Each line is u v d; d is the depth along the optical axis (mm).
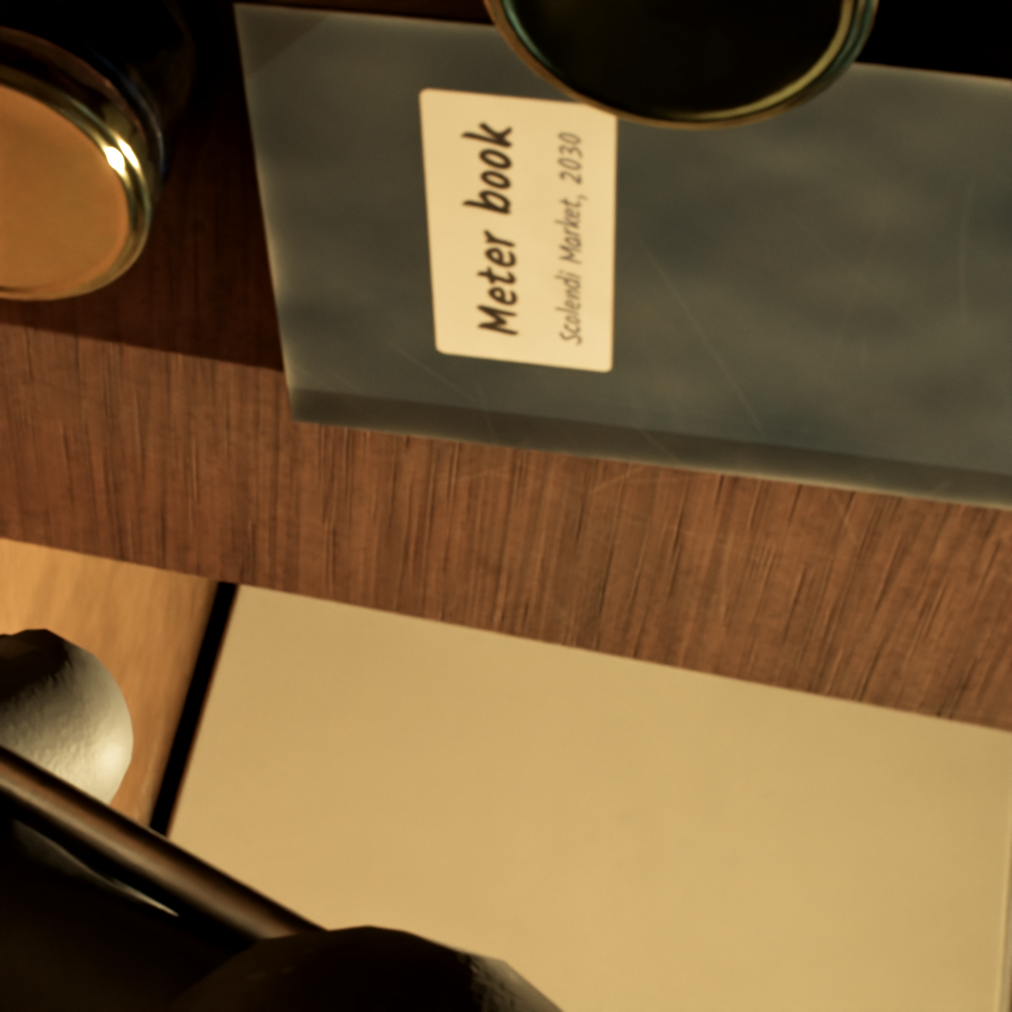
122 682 1348
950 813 1554
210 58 623
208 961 78
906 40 564
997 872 1532
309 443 749
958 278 608
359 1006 72
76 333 728
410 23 576
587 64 523
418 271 648
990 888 1525
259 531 793
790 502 725
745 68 515
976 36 563
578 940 1494
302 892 1505
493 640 1614
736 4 501
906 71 556
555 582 783
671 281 631
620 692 1595
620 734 1578
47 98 566
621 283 636
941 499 681
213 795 1540
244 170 655
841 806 1554
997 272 603
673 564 762
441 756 1563
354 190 627
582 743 1573
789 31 504
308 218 640
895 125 570
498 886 1513
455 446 736
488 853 1525
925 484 677
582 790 1553
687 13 505
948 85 557
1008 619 750
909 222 596
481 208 623
